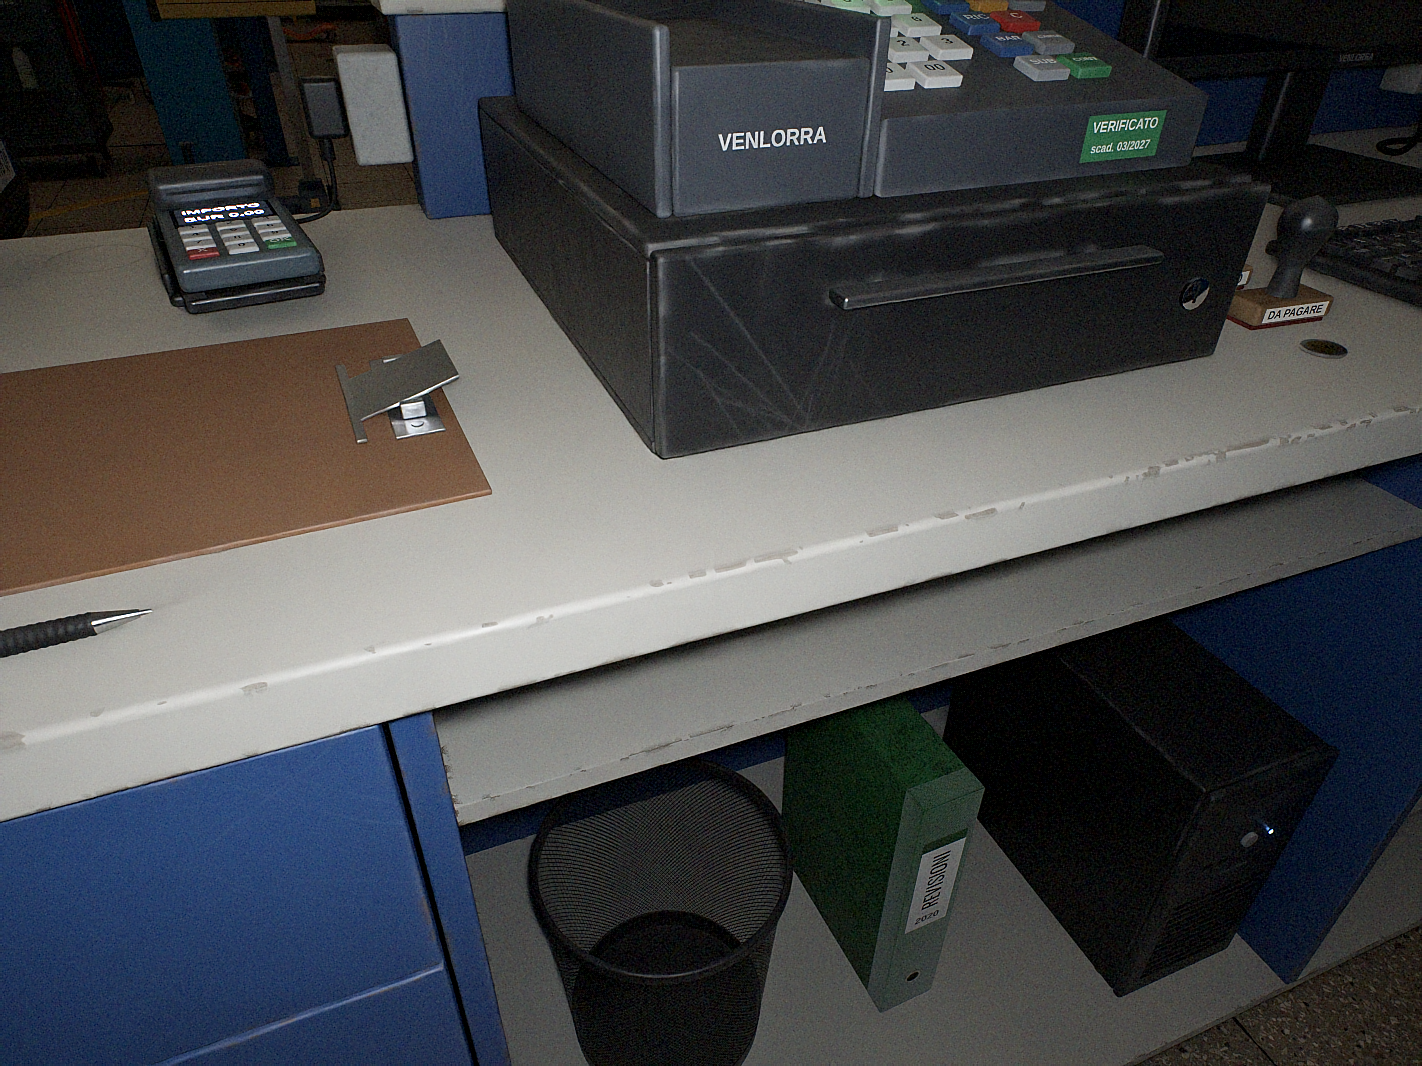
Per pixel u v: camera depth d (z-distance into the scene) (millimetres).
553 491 418
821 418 447
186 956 380
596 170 480
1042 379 490
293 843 369
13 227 2869
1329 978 1232
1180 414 488
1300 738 952
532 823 1265
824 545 386
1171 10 741
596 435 463
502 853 1252
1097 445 459
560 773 582
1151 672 1032
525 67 570
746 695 641
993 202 437
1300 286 605
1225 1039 1164
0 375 506
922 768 914
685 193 404
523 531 391
